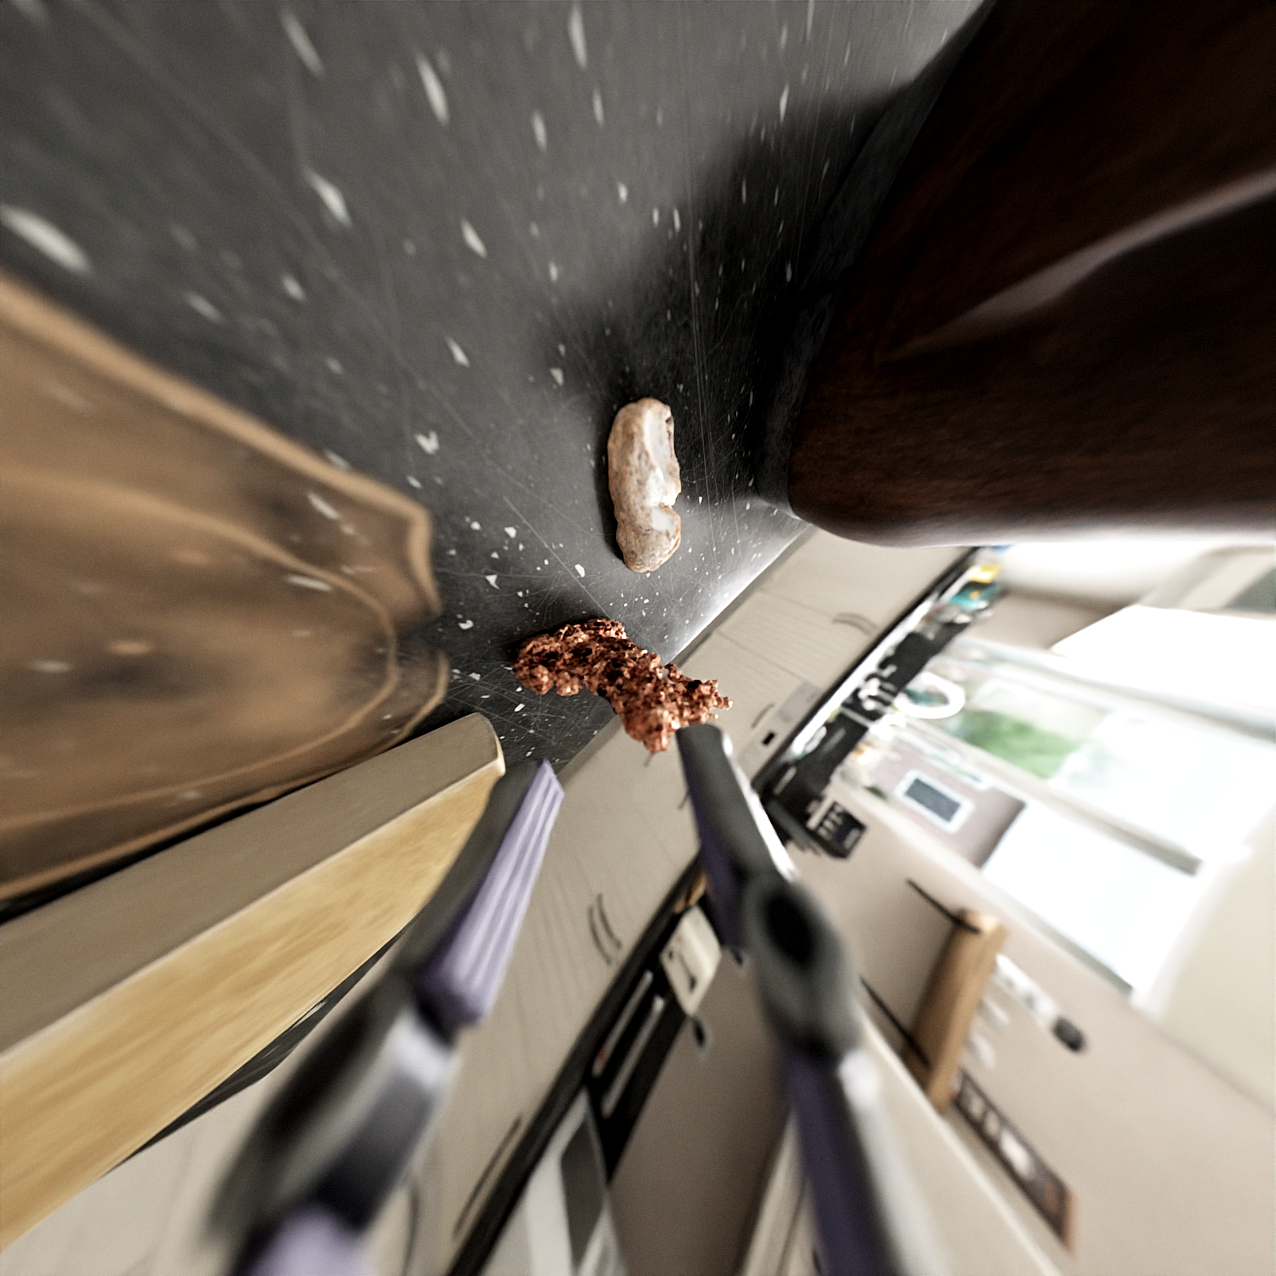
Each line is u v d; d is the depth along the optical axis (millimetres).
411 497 80
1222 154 60
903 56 118
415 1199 1071
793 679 1513
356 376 69
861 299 107
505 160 71
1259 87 59
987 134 91
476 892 53
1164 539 110
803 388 123
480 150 69
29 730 73
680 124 86
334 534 76
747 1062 1376
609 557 127
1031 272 71
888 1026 1327
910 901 1445
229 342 62
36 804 78
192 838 93
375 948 121
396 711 104
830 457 123
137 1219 880
